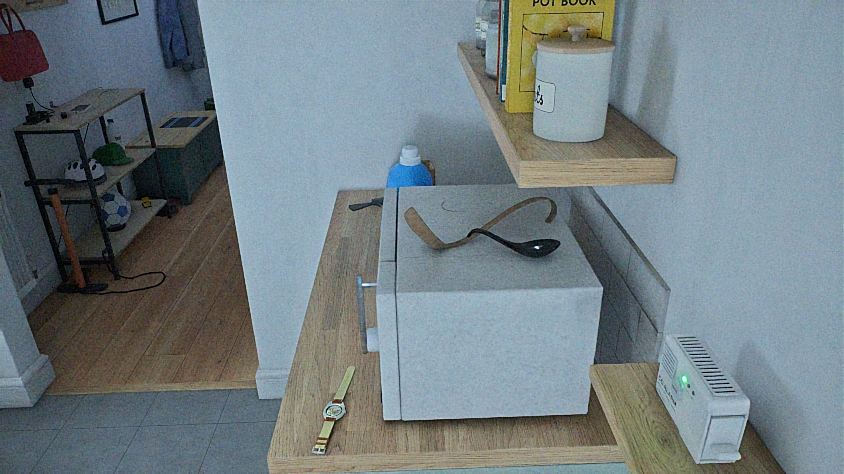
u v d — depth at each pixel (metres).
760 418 0.654
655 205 0.919
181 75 5.271
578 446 1.003
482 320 0.957
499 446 1.005
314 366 1.204
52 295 3.232
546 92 0.885
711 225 0.749
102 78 3.908
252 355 2.729
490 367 0.998
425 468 1.012
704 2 0.750
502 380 1.011
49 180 3.001
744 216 0.674
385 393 1.017
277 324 2.331
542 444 1.008
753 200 0.655
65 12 3.506
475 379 1.008
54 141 3.360
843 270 0.521
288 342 2.369
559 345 0.983
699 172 0.776
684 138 0.815
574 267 0.997
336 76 1.926
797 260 0.583
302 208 2.122
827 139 0.536
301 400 1.115
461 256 1.038
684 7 0.804
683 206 0.824
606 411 0.707
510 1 0.996
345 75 1.926
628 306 1.025
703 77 0.758
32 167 3.088
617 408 0.696
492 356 0.989
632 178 0.843
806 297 0.571
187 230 3.942
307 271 2.233
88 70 3.739
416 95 1.961
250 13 1.836
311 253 2.201
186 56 4.887
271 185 2.081
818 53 0.545
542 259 1.025
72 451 2.227
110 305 3.131
